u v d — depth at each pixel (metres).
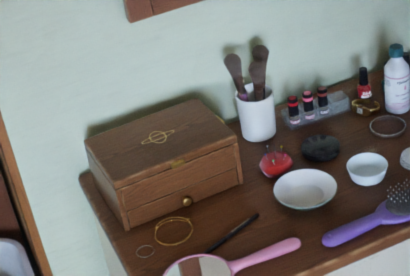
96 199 1.560
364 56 1.788
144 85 1.616
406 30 1.800
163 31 1.578
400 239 1.376
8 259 2.471
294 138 1.633
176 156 1.454
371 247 1.358
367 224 1.375
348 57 1.773
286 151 1.601
